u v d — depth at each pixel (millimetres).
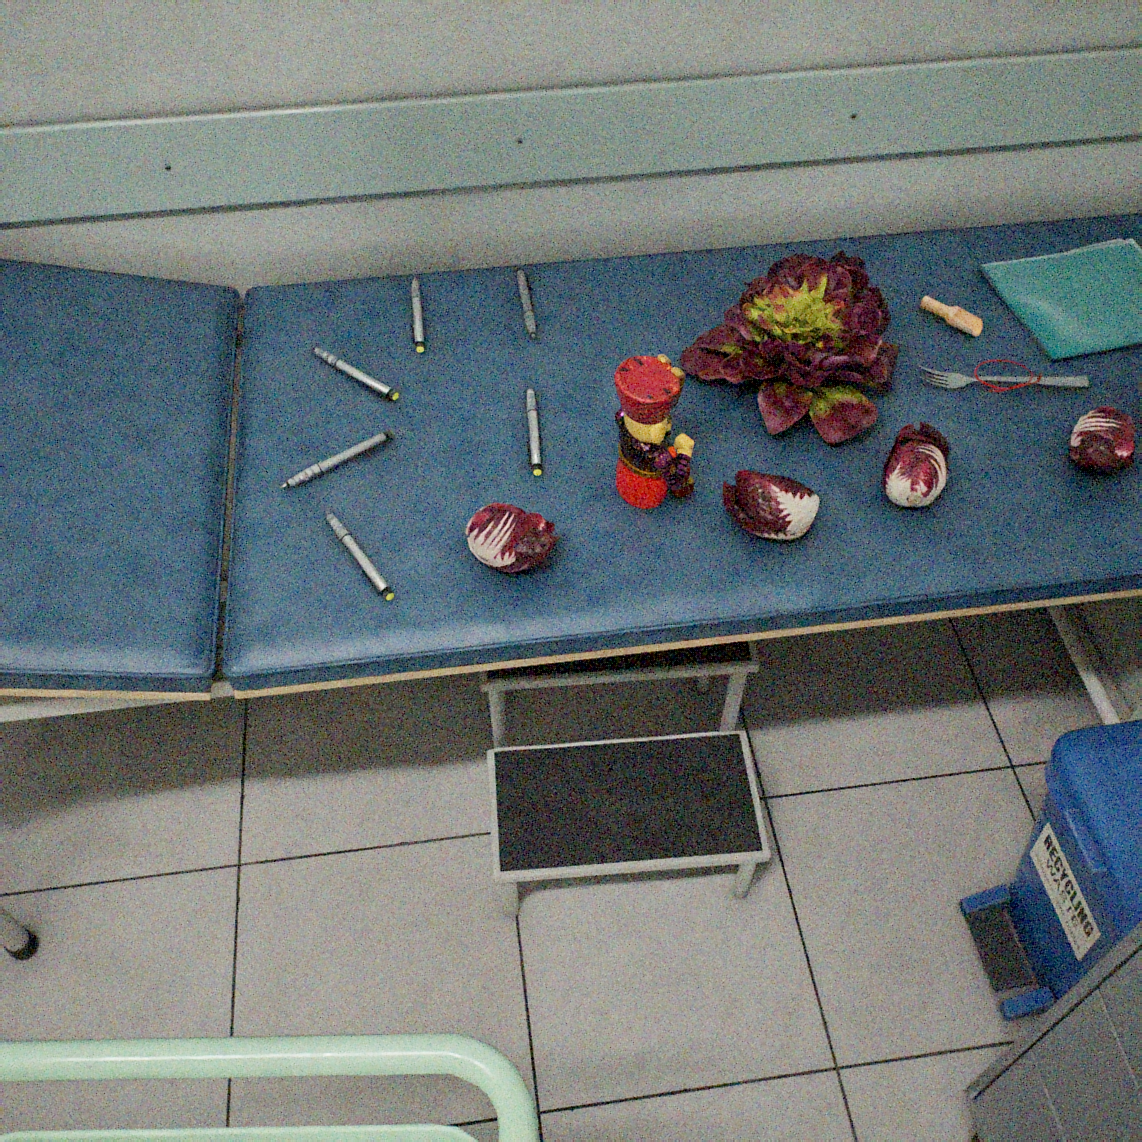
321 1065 732
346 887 1701
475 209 1470
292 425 1313
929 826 1764
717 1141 1488
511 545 1137
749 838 1568
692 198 1502
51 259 1441
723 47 1345
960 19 1358
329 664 1122
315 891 1697
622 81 1361
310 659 1124
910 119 1439
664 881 1708
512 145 1391
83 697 1157
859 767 1827
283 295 1456
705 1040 1567
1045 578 1189
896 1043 1565
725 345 1339
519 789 1613
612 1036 1569
